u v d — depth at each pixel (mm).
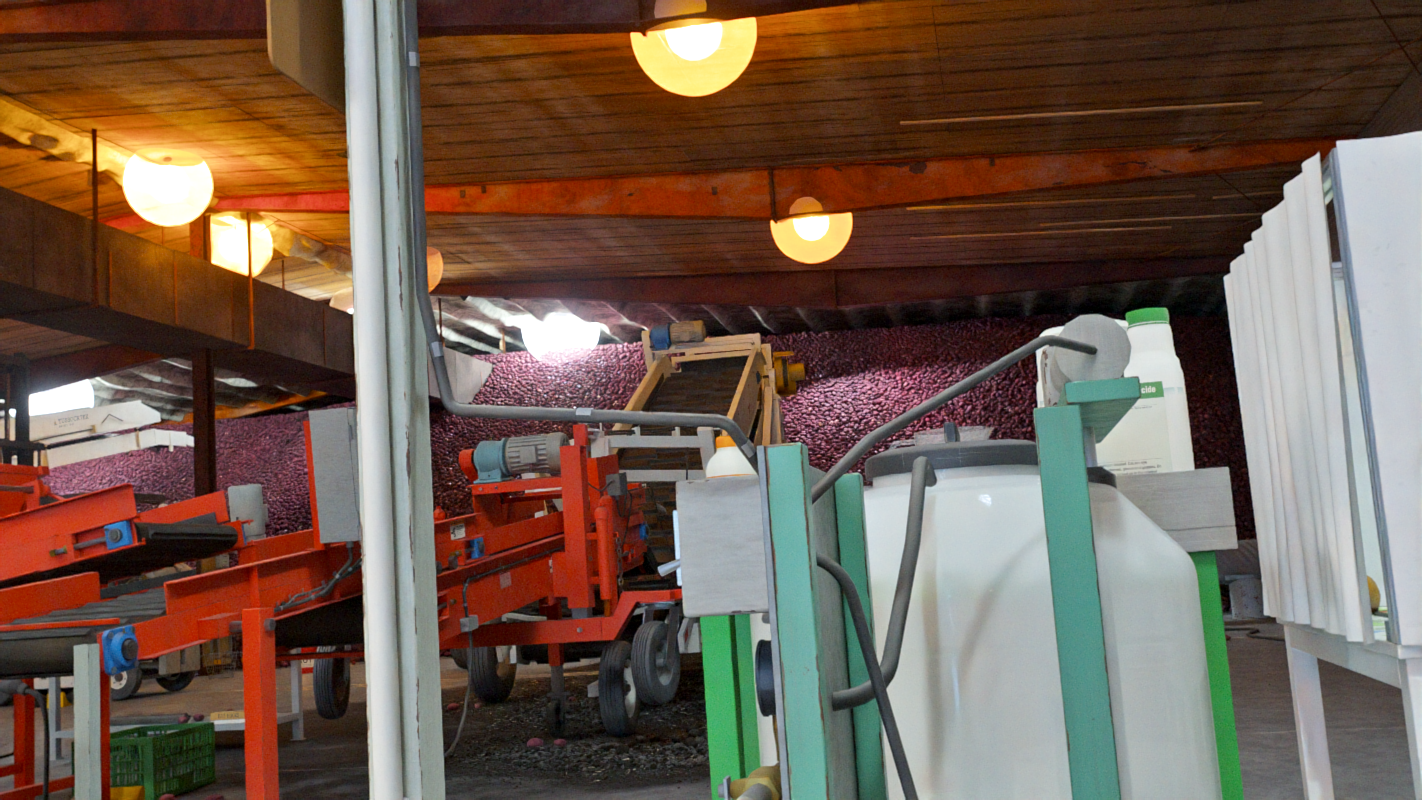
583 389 24596
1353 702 6821
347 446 4510
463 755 7078
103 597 4560
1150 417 2143
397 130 1107
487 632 6918
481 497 7843
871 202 15937
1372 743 5496
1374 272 1696
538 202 16875
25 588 4216
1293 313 2012
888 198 15897
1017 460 1695
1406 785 4567
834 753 1264
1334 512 1776
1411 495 1658
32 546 4746
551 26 10374
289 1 1068
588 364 25547
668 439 9198
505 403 24633
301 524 21722
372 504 1048
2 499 5721
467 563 5811
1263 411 2348
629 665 7620
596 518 6858
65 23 11425
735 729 2190
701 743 6820
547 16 10445
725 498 1068
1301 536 2062
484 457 7805
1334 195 1759
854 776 1394
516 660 8399
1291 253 1909
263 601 4320
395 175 1100
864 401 22119
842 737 1331
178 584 3902
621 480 7686
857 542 1434
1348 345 2525
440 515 7571
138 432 23312
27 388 14853
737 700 2215
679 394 13453
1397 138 1713
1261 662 9266
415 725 1044
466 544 5906
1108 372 1536
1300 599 2151
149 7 11257
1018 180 15583
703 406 12798
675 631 6697
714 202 16366
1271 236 2066
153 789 6147
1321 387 1853
